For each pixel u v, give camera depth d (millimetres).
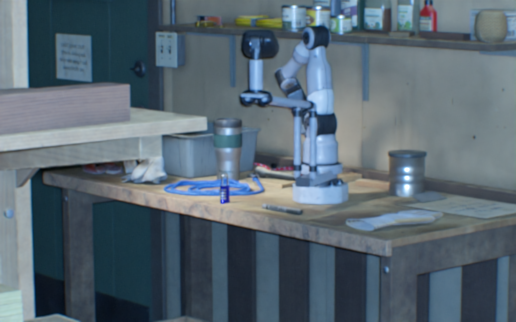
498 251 3836
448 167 4246
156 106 5255
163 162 4392
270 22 4553
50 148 2245
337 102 4573
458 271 4253
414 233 3612
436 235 3632
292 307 4795
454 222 3754
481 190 4107
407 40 3988
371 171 4433
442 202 4032
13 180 2400
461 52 4166
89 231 4713
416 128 4328
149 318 5448
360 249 3592
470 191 4138
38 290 6030
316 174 3904
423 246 3651
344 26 4228
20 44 2484
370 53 4443
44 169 5906
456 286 4264
